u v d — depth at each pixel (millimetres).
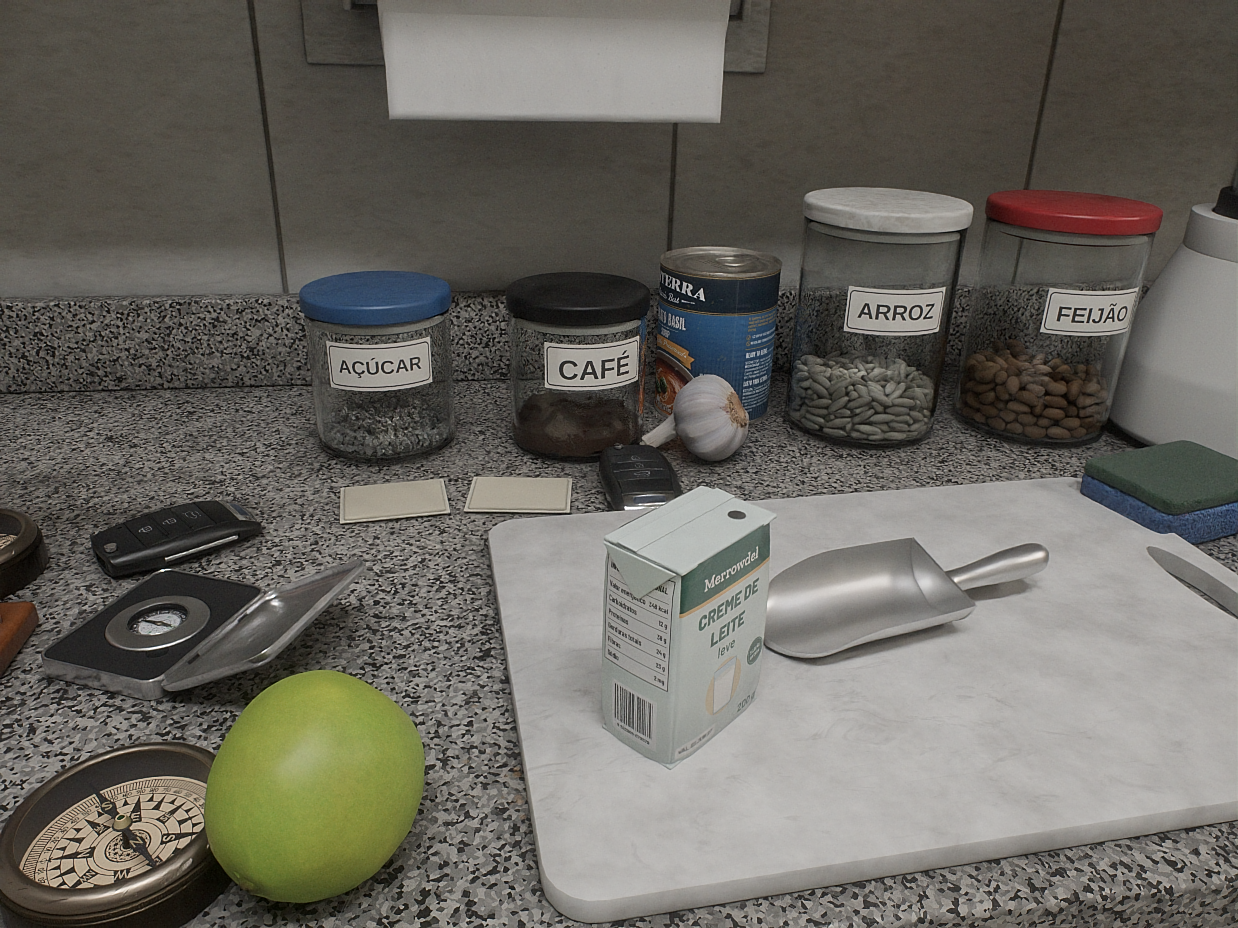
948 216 592
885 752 362
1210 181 814
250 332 721
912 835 325
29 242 691
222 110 675
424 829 336
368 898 309
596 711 380
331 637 440
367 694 308
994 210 642
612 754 358
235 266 720
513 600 453
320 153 697
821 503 554
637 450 608
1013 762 359
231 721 386
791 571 443
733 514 353
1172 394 632
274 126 685
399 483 581
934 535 521
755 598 359
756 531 345
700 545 331
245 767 282
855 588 451
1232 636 439
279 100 678
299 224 715
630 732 358
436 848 329
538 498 567
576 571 478
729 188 753
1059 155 783
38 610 455
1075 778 352
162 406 698
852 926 305
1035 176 788
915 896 315
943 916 310
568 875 306
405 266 740
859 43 723
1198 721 383
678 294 659
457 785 356
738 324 655
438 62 577
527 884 316
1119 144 788
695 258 696
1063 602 462
